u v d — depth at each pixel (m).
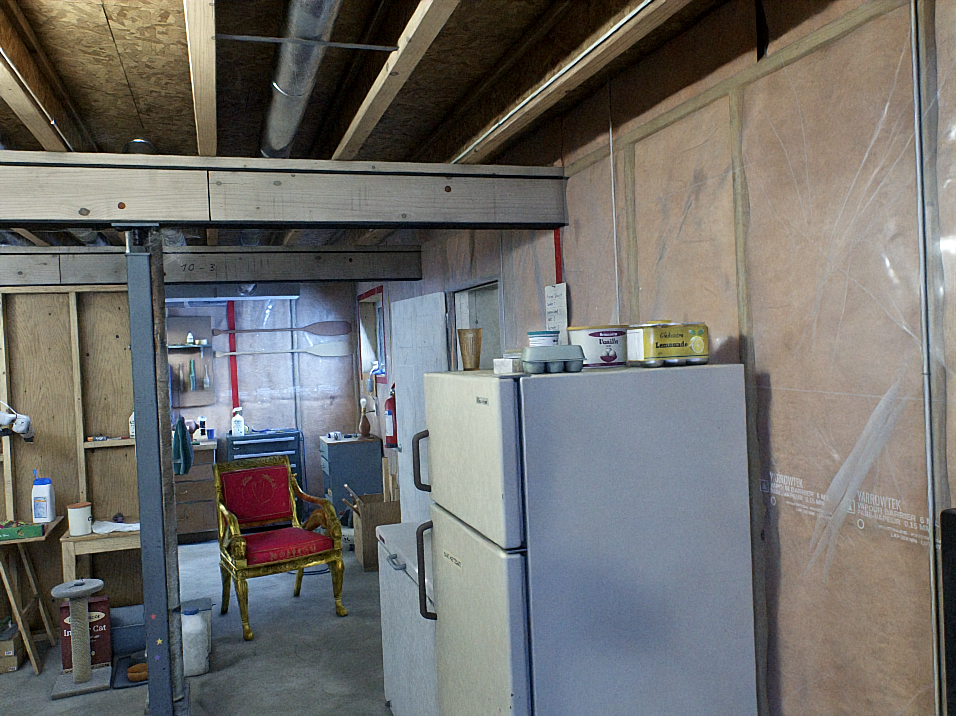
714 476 2.068
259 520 5.334
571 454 1.941
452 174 3.133
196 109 2.300
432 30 1.801
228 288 6.634
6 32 2.063
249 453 7.537
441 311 5.014
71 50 2.422
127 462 5.104
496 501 1.916
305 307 8.155
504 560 1.892
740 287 2.213
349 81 2.699
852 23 1.787
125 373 5.100
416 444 2.501
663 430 2.021
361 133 2.633
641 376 2.001
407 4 1.944
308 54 1.959
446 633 2.423
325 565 6.293
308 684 4.055
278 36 1.978
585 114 3.084
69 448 4.999
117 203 2.759
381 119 3.296
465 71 2.762
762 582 2.215
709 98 2.308
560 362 2.015
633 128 2.783
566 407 1.937
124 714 3.806
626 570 1.989
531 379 1.908
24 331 4.920
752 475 2.205
